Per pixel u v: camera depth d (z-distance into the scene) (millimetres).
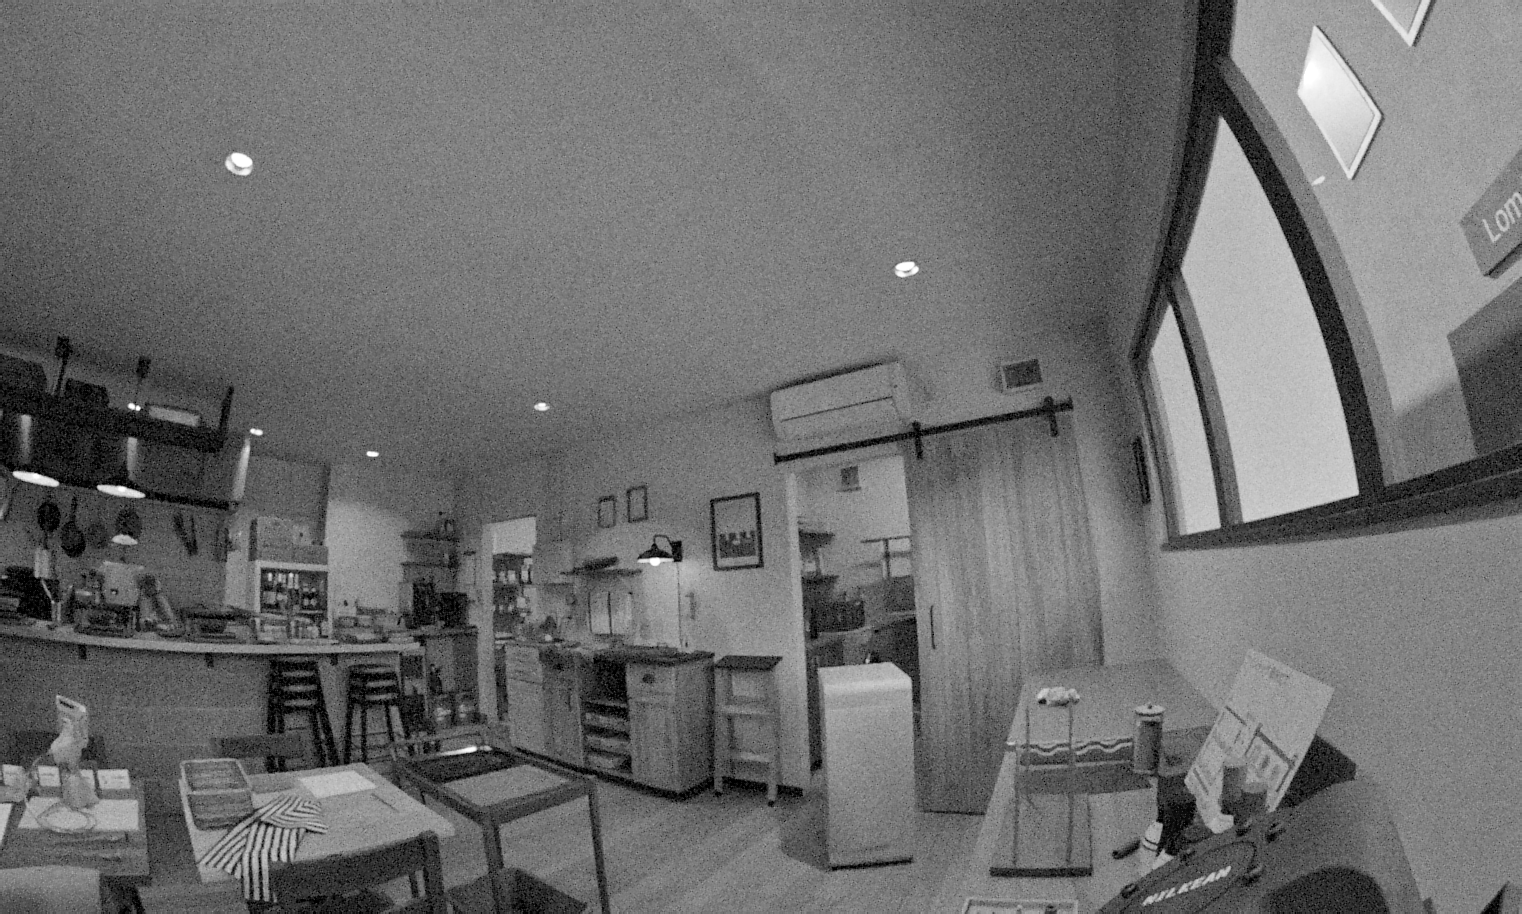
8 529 1671
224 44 655
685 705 3097
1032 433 2536
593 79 1100
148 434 2155
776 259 1966
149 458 2595
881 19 954
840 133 1332
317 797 1083
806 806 2779
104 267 1140
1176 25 562
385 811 1099
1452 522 230
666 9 925
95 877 288
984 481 2641
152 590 2303
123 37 450
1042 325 2517
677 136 1326
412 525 5012
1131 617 2175
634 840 2396
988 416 2720
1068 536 2369
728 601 3422
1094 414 2412
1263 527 860
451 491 5473
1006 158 1385
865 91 1177
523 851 2186
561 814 2691
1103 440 2372
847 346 2773
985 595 2551
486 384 2959
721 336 2601
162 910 826
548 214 1600
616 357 2760
